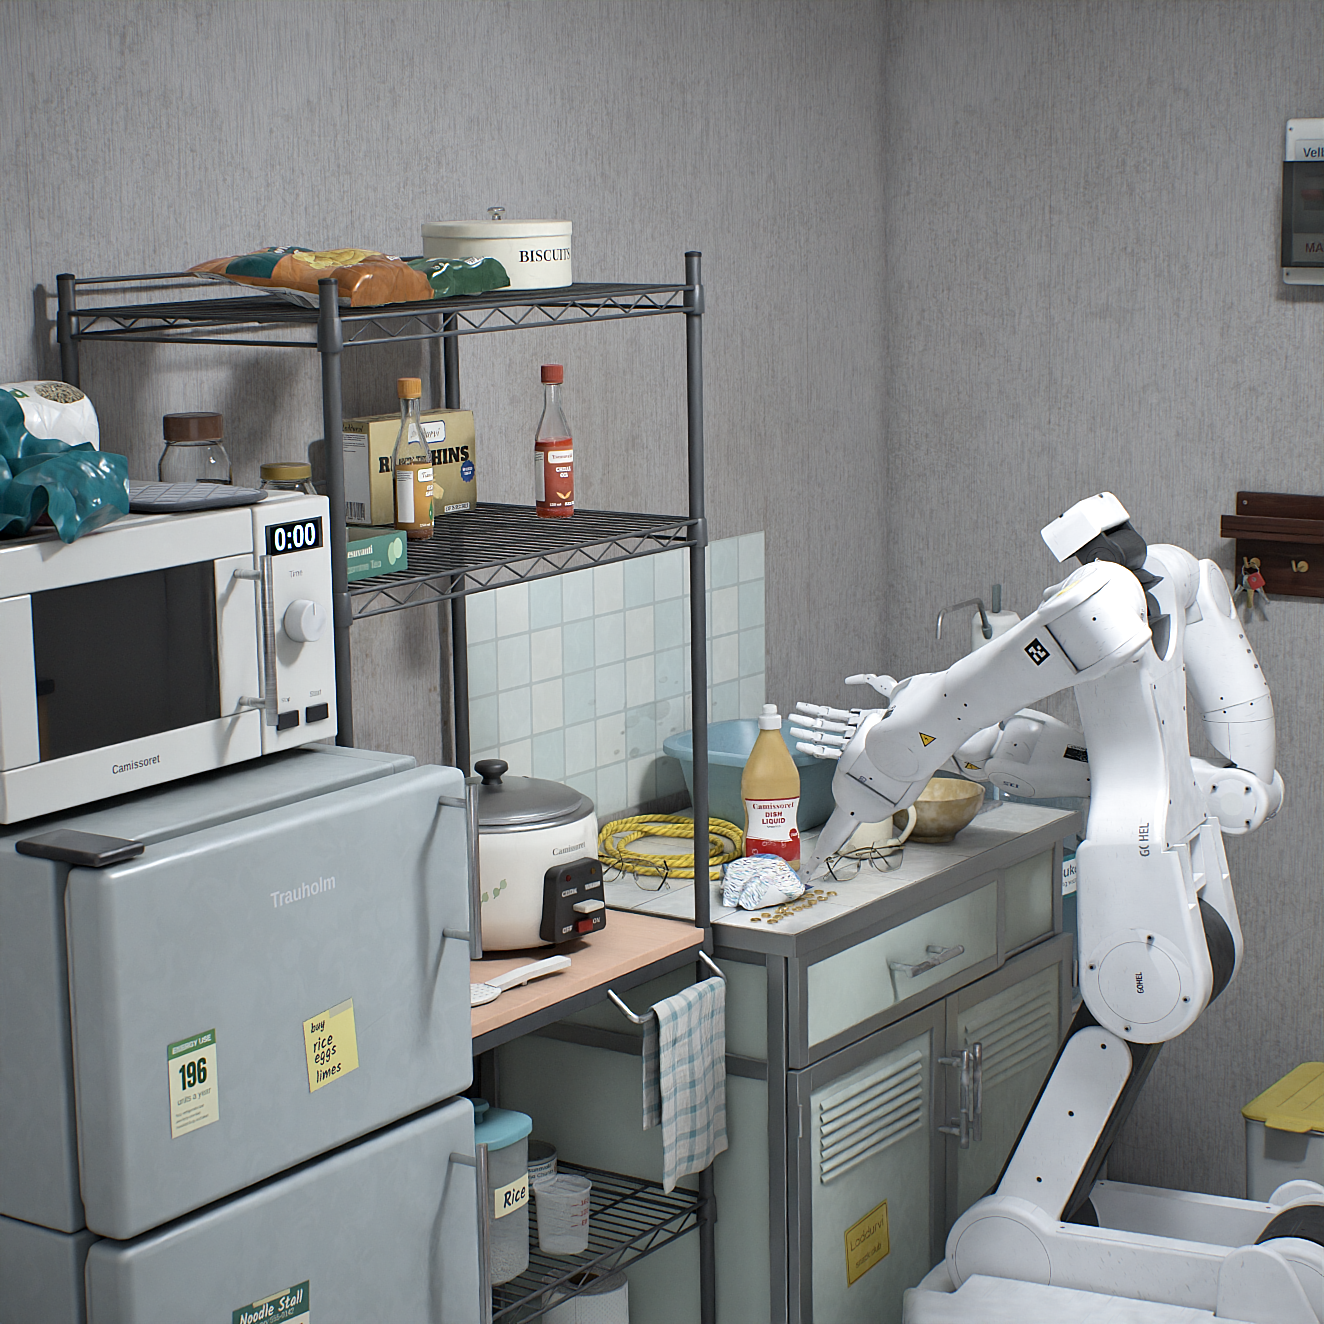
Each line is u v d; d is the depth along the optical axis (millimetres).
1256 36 4229
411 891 2817
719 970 3589
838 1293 3750
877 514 4681
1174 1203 3707
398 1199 2842
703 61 4162
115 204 3233
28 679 2581
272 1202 2687
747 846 3853
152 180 3277
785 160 4364
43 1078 2554
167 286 3311
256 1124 2659
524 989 3358
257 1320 2683
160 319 3307
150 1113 2542
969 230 4542
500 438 3846
